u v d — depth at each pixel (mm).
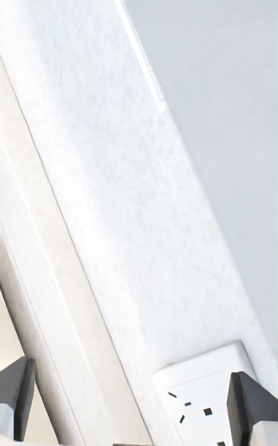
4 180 540
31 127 546
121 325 512
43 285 529
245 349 424
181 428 470
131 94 453
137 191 468
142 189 464
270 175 52
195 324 453
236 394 193
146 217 467
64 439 610
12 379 188
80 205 519
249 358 423
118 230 492
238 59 52
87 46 475
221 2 52
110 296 515
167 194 447
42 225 525
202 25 54
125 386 516
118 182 481
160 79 58
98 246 513
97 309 526
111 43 457
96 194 502
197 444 461
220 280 428
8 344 589
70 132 510
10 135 537
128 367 517
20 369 193
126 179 474
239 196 54
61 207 538
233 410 194
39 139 541
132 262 488
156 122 441
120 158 474
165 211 452
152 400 503
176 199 442
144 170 459
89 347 512
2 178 542
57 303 520
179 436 473
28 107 544
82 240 526
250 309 414
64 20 488
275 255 53
